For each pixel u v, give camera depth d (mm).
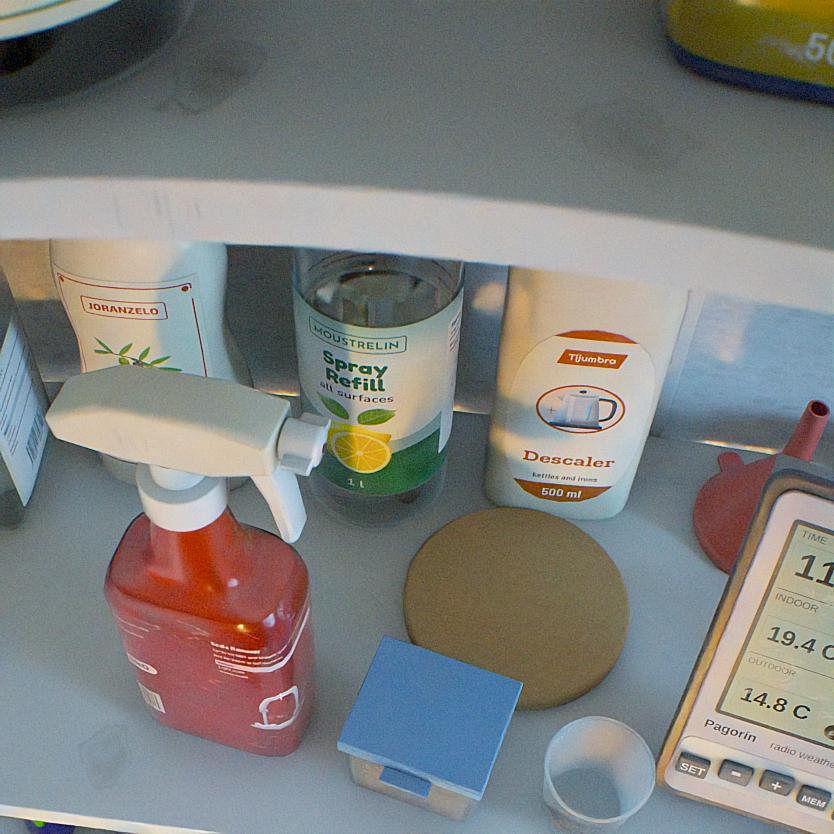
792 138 216
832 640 476
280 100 223
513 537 631
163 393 383
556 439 579
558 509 637
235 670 509
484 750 538
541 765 593
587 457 589
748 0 198
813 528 444
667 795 584
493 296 608
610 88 222
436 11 236
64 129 222
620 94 221
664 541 642
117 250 489
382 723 545
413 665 556
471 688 550
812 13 197
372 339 500
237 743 588
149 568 474
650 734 597
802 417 548
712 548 631
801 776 533
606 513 638
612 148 214
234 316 653
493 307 616
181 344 545
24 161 219
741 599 480
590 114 218
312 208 217
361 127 218
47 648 630
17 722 614
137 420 384
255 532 483
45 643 632
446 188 209
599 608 612
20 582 648
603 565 622
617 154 213
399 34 232
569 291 483
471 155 213
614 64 226
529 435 580
